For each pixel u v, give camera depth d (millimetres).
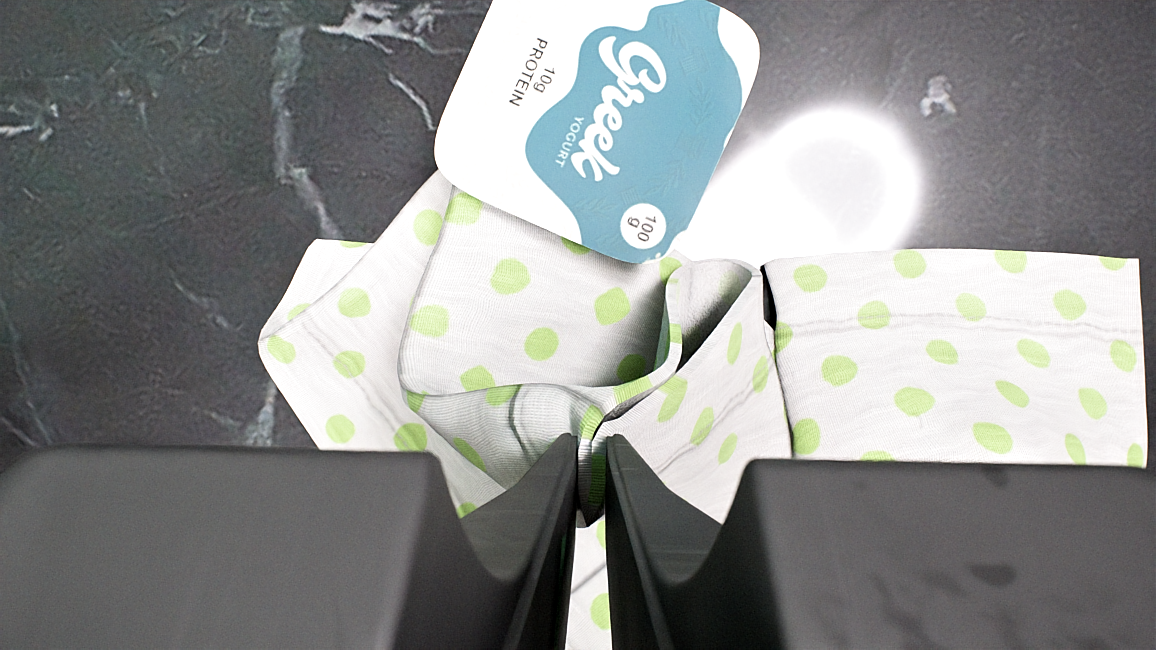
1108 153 257
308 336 242
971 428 221
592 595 240
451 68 258
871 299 246
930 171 257
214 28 259
